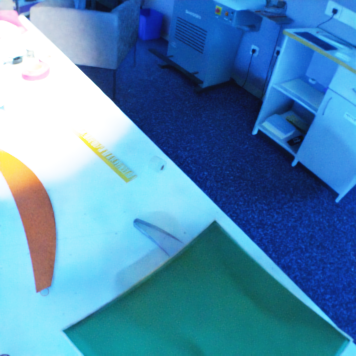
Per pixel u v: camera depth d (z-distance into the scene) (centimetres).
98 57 216.2
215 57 253.7
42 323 52.4
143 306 49.4
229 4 197.9
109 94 251.1
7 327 50.4
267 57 254.6
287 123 225.3
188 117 241.4
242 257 60.2
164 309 48.7
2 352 46.9
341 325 134.8
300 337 47.4
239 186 195.1
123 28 212.7
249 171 206.4
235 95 277.2
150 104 247.7
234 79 294.4
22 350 48.0
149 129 224.1
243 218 177.1
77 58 219.0
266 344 45.5
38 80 110.0
